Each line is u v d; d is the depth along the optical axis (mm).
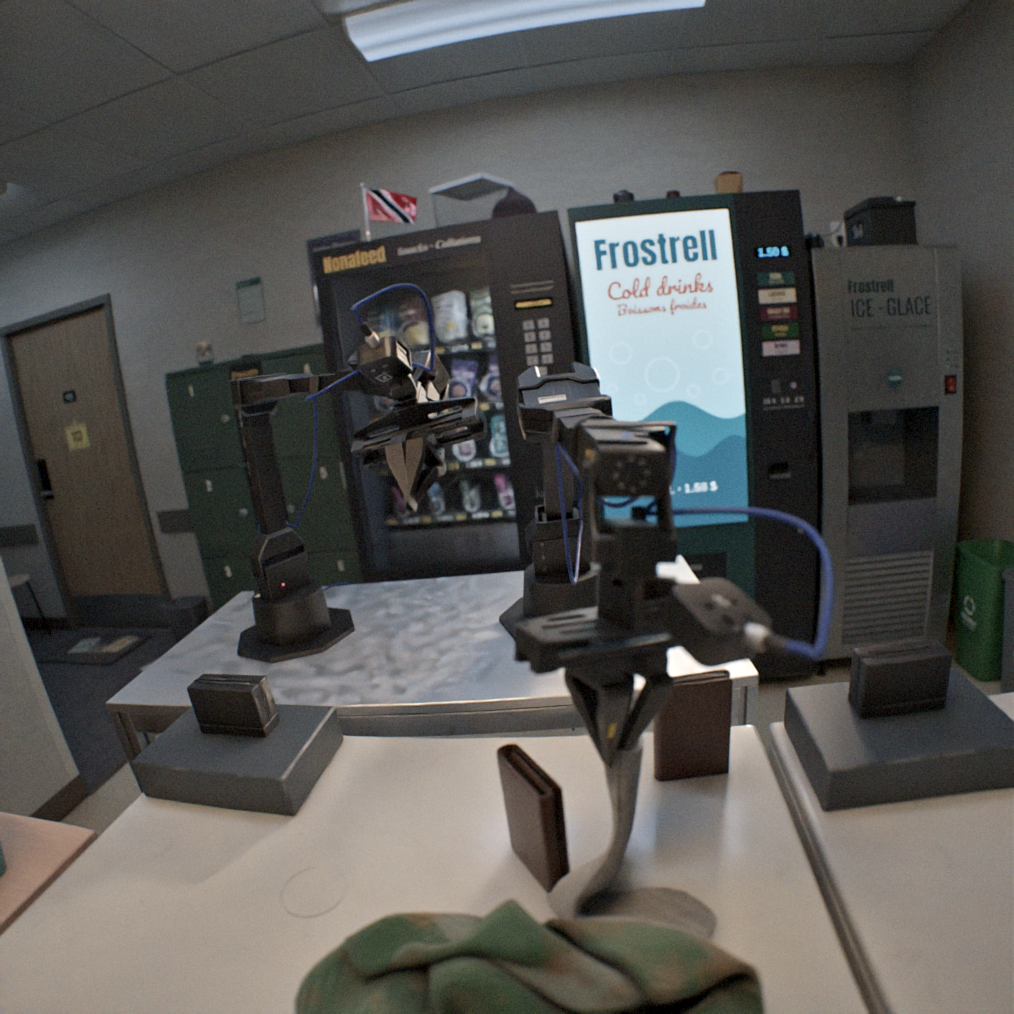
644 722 404
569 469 819
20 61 1503
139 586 3451
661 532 395
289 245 2778
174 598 3292
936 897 354
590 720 410
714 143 2401
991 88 1724
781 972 328
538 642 358
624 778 408
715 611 313
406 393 644
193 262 2863
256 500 940
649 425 436
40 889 469
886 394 1885
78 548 3465
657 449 384
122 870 467
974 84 1802
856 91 2240
